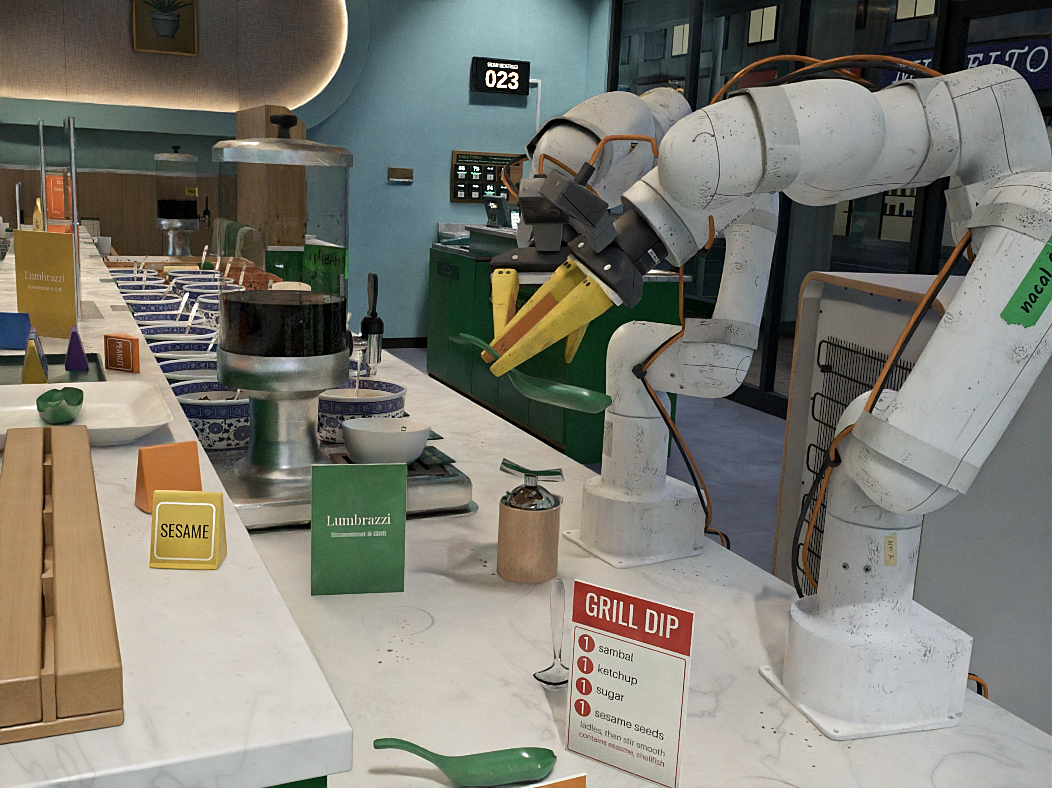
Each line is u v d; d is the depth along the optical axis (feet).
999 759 2.796
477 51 24.442
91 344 4.623
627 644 2.582
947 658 2.904
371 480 3.608
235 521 2.419
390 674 3.109
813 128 2.536
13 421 3.151
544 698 3.009
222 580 2.072
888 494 2.557
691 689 3.104
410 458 4.724
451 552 4.137
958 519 5.890
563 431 15.403
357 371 5.854
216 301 8.830
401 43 23.683
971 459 2.492
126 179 21.862
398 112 23.977
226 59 22.231
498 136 25.082
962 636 2.962
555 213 3.109
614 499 4.089
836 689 2.904
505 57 24.750
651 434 4.090
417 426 4.974
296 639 1.829
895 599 2.901
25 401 3.338
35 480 2.331
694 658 3.309
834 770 2.705
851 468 2.724
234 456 4.813
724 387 3.888
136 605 1.937
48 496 2.451
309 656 1.767
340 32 23.026
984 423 2.459
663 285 15.579
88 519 2.096
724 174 2.579
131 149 21.843
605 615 2.604
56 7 20.747
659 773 2.587
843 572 2.923
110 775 1.411
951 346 2.449
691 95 21.799
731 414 19.557
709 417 19.215
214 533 2.121
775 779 2.651
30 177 21.125
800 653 2.988
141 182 21.992
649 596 3.789
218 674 1.690
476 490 4.968
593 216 2.720
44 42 20.786
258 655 1.762
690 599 3.779
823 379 7.273
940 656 2.896
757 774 2.670
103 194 21.741
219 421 5.125
